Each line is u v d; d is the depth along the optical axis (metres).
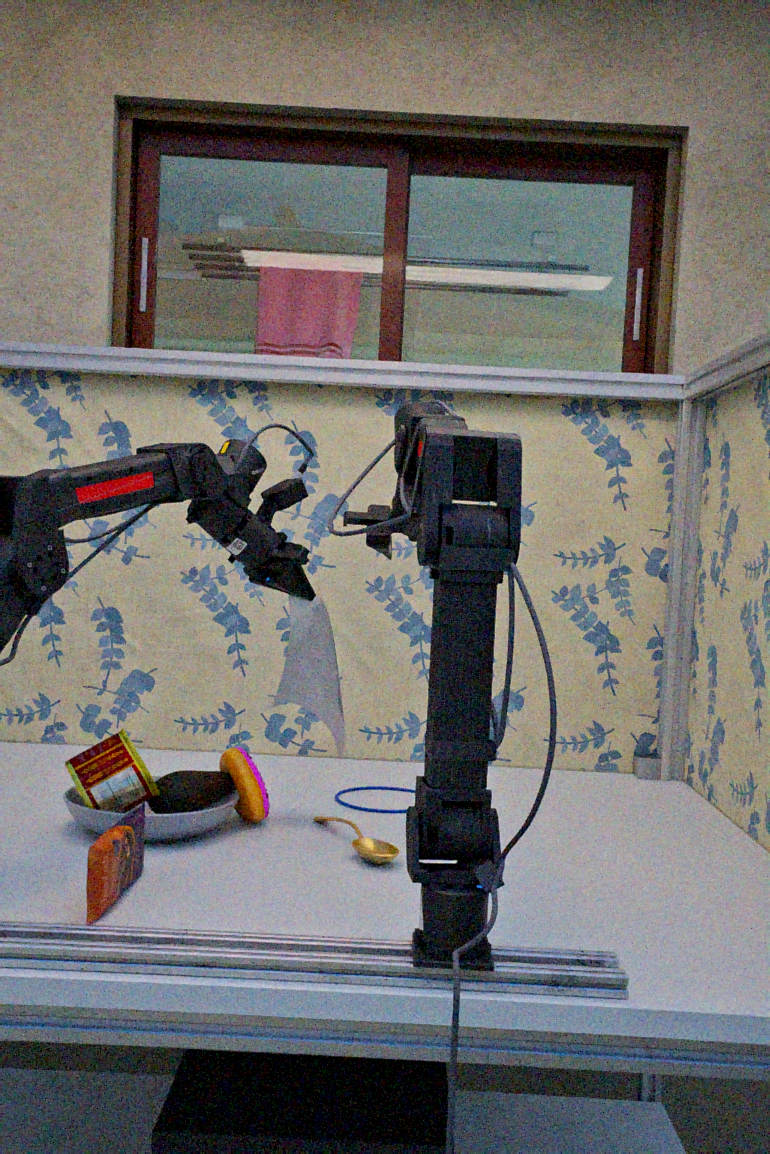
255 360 1.867
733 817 1.618
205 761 1.852
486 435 0.992
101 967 0.960
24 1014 0.960
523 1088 2.095
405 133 2.064
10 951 0.960
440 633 0.973
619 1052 0.966
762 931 1.154
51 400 1.912
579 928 1.131
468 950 0.959
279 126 2.062
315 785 1.714
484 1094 1.895
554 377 1.865
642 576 1.916
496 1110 1.845
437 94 2.022
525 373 1.865
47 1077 1.883
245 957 0.959
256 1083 1.392
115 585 1.923
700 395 1.813
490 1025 0.948
